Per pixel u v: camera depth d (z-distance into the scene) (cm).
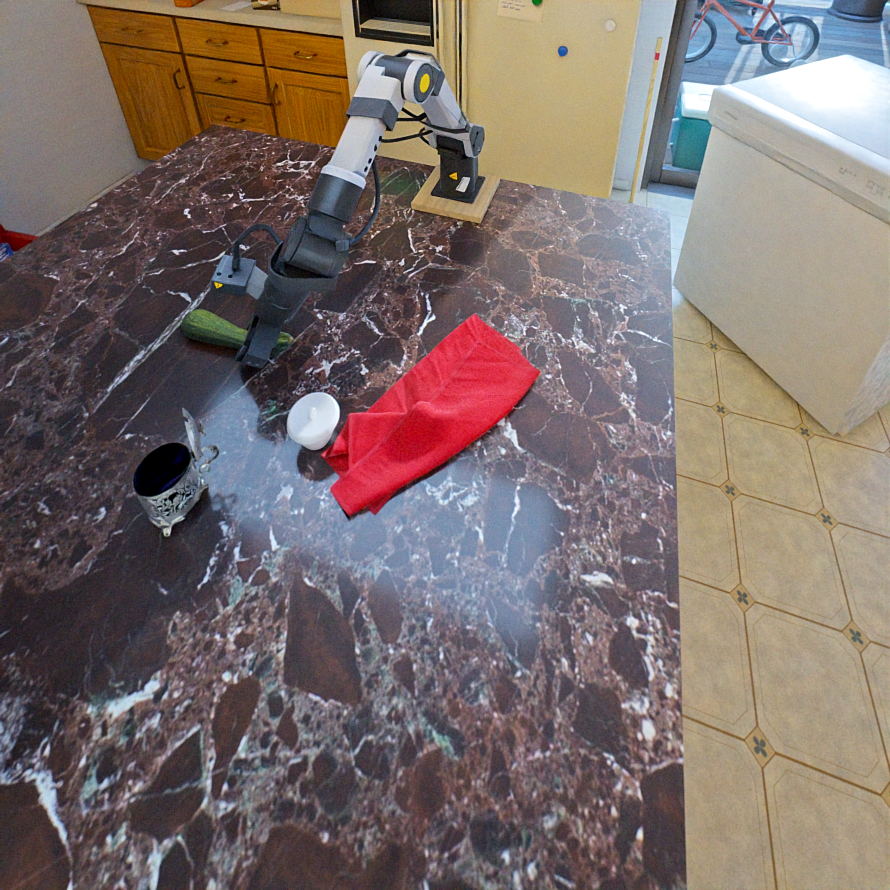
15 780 40.7
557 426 65.9
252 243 93.5
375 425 64.4
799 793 95.4
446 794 40.6
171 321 78.5
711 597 119.6
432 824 39.4
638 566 53.5
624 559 54.0
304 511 57.1
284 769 41.5
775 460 146.1
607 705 45.0
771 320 156.7
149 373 71.0
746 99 148.6
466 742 43.0
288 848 38.3
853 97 150.9
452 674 46.4
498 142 170.3
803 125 135.9
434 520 56.7
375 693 45.2
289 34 193.2
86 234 94.6
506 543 55.0
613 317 80.9
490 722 43.9
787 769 97.8
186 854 38.0
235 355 73.7
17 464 60.6
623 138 243.7
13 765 41.3
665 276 88.7
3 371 70.8
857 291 131.5
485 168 176.4
